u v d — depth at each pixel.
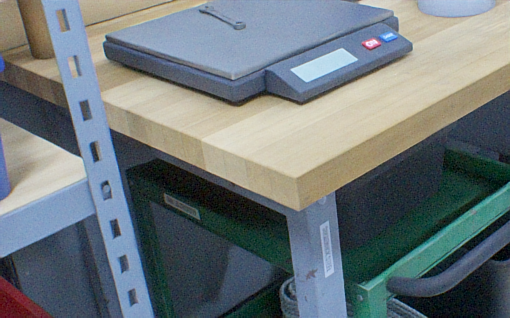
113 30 1.331
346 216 1.184
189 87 1.067
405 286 1.070
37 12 1.184
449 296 1.700
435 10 1.275
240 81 0.979
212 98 1.026
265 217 1.332
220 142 0.904
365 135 0.894
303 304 0.988
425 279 1.059
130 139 1.150
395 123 0.922
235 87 0.975
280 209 0.950
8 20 1.256
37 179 0.896
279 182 0.838
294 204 0.835
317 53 1.039
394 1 1.371
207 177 1.040
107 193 0.912
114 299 1.479
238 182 0.895
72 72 1.154
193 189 1.438
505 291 1.592
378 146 0.907
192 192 1.428
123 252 0.945
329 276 0.969
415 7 1.330
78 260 1.515
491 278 1.579
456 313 1.711
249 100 1.011
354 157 0.880
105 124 0.880
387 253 1.211
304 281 0.966
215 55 1.038
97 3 1.362
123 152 1.526
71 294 1.523
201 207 1.301
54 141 1.335
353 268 1.182
